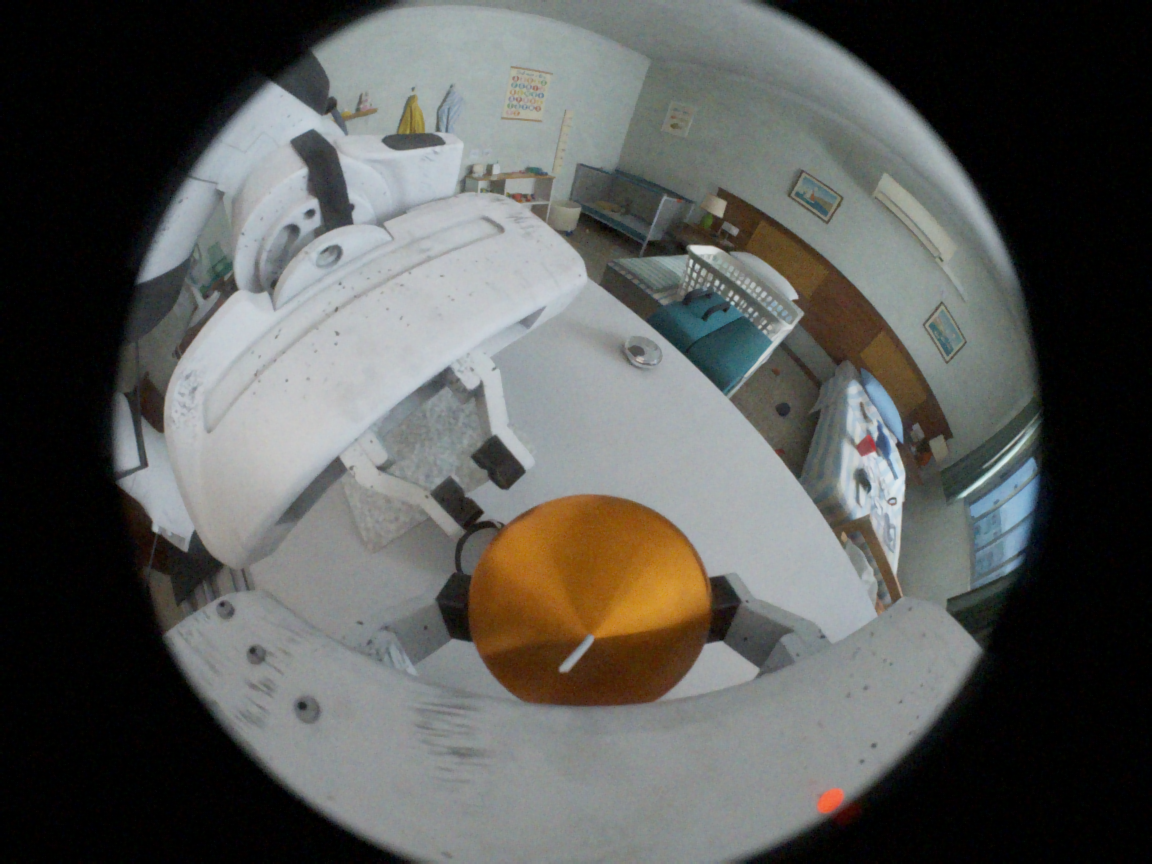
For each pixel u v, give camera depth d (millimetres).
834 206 1071
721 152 1503
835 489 809
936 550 649
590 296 519
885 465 1034
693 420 404
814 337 1893
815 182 1061
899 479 1025
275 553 174
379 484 70
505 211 100
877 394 1288
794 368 2119
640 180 2339
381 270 73
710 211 1802
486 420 96
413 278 77
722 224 2019
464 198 91
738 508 341
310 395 56
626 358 442
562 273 108
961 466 638
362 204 67
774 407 1704
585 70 1048
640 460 349
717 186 1798
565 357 415
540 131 1603
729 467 374
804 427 1695
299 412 53
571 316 471
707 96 1084
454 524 80
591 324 470
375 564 218
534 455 324
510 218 101
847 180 807
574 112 1521
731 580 71
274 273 54
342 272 63
